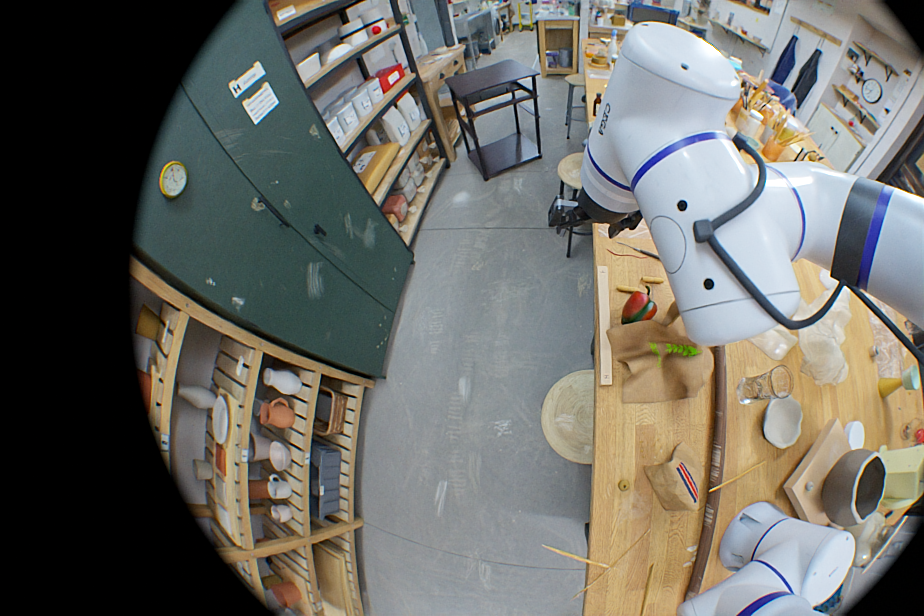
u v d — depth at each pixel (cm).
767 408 49.6
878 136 99.4
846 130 136.1
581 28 235.0
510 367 137.9
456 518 100.2
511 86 168.3
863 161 124.9
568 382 82.1
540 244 172.8
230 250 40.5
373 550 83.5
